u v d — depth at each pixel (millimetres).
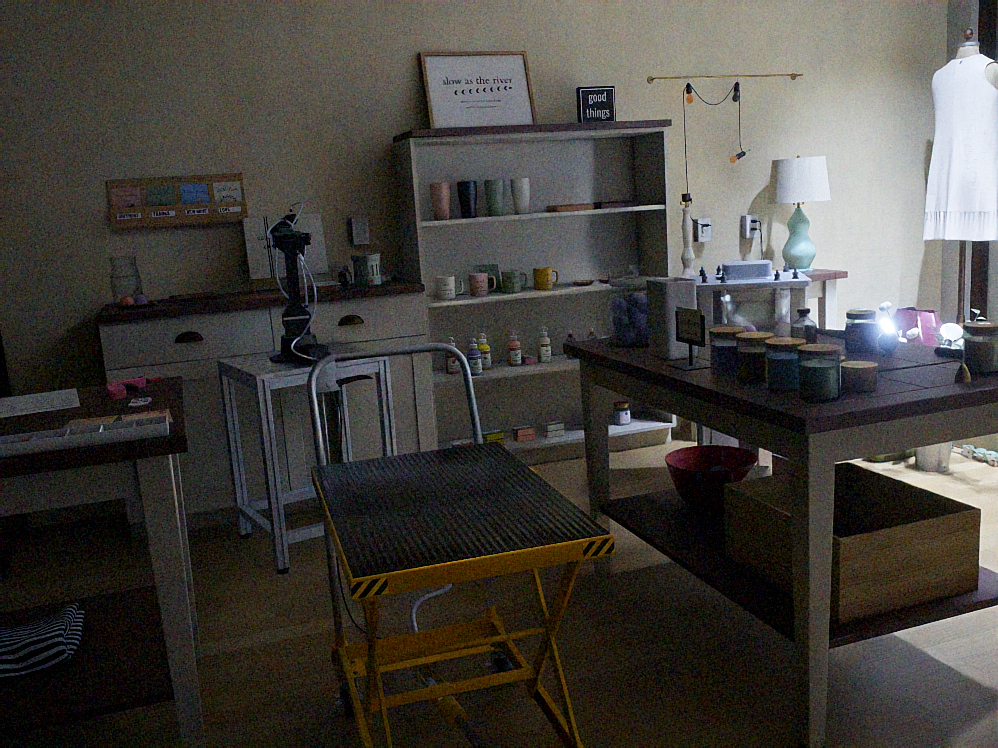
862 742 2018
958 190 4553
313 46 3915
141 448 1803
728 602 2740
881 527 2457
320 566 3228
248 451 3650
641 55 4411
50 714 1893
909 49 4908
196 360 3529
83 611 2327
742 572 2364
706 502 2789
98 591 3135
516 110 4167
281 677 2472
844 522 2588
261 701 2356
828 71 4765
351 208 4075
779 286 3477
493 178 4252
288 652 2610
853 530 2566
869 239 5016
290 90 3913
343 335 3694
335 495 1920
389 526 1714
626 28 4365
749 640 2503
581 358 2790
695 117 4557
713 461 2989
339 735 2180
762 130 4692
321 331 3662
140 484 1848
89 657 2134
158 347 3471
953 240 5105
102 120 3695
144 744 2195
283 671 2503
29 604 3063
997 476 3692
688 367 2363
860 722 2092
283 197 3973
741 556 2402
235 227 3928
